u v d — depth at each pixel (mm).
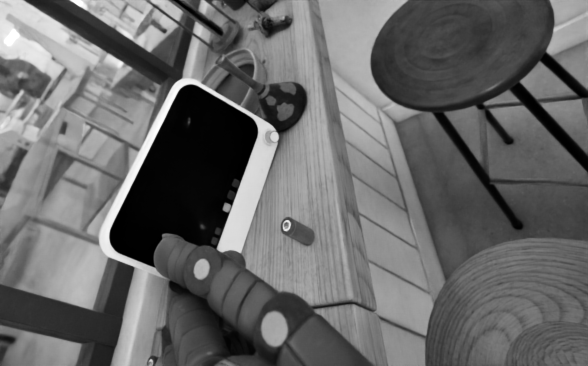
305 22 588
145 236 368
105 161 4257
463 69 638
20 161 6557
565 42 1178
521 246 447
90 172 4471
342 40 1278
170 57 848
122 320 468
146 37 2227
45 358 2739
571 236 945
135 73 2084
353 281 307
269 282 365
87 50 5316
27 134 5242
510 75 569
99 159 4483
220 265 187
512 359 403
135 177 377
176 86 425
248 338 164
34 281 3853
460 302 462
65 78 5905
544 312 404
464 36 675
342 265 317
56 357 2622
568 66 1164
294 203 396
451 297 472
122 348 438
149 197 378
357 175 1070
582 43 1170
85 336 431
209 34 900
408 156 1410
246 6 822
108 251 353
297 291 336
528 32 585
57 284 3339
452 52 675
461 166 1243
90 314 446
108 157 4254
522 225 1030
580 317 382
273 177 444
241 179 431
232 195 420
